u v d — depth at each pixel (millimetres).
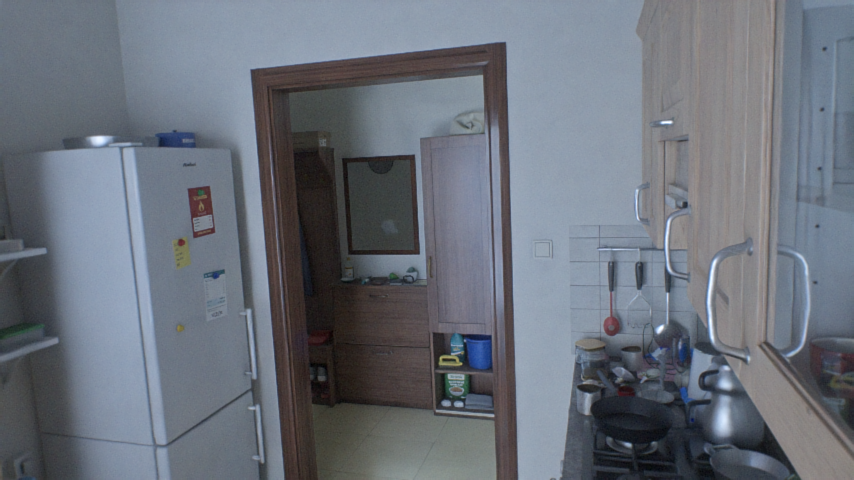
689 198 1089
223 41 2742
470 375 4193
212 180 2550
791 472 1490
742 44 681
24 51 2426
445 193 3742
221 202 2610
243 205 2832
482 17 2380
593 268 2380
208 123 2826
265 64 2694
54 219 2270
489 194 2472
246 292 2896
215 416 2559
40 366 2400
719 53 816
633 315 2359
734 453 1447
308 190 4363
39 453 2476
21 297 2379
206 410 2499
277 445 2968
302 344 2965
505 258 2480
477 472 3247
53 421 2422
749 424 1508
